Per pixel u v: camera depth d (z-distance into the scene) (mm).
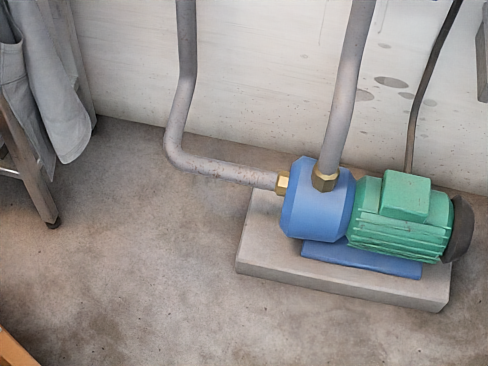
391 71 1283
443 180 1569
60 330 1351
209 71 1420
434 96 1314
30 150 1232
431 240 1238
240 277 1442
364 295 1396
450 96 1300
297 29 1246
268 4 1204
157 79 1486
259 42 1304
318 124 1497
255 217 1435
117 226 1496
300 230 1272
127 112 1631
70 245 1464
